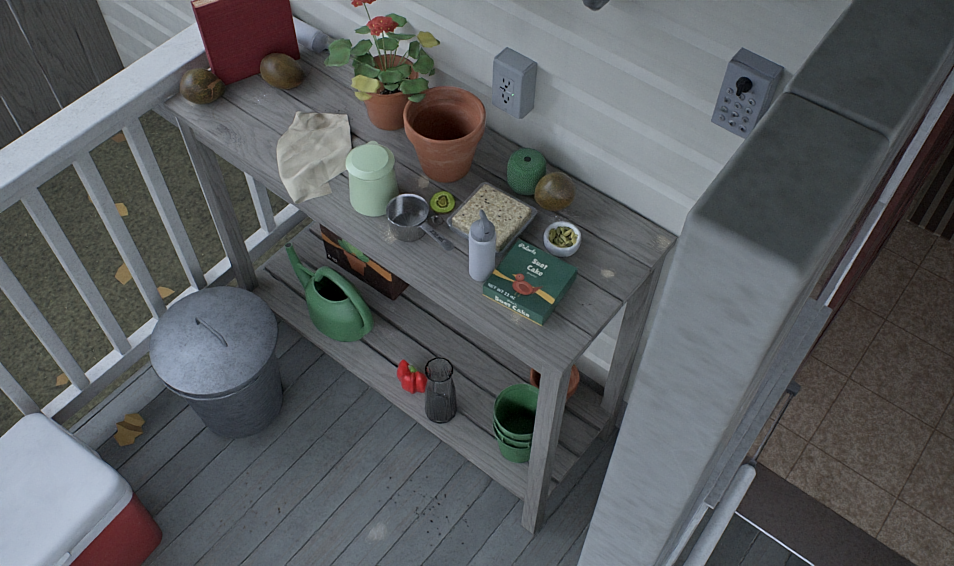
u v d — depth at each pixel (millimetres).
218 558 2178
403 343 2352
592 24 1488
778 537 2218
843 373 2496
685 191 1608
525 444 2045
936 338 2567
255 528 2222
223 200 2141
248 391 2162
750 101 1322
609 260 1658
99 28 2810
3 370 1970
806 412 2425
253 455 2336
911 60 250
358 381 2466
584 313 1589
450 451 2348
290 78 1868
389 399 2267
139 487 2281
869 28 258
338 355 2329
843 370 2502
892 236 2783
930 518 2255
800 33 1247
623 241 1685
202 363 2099
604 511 370
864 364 2514
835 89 243
